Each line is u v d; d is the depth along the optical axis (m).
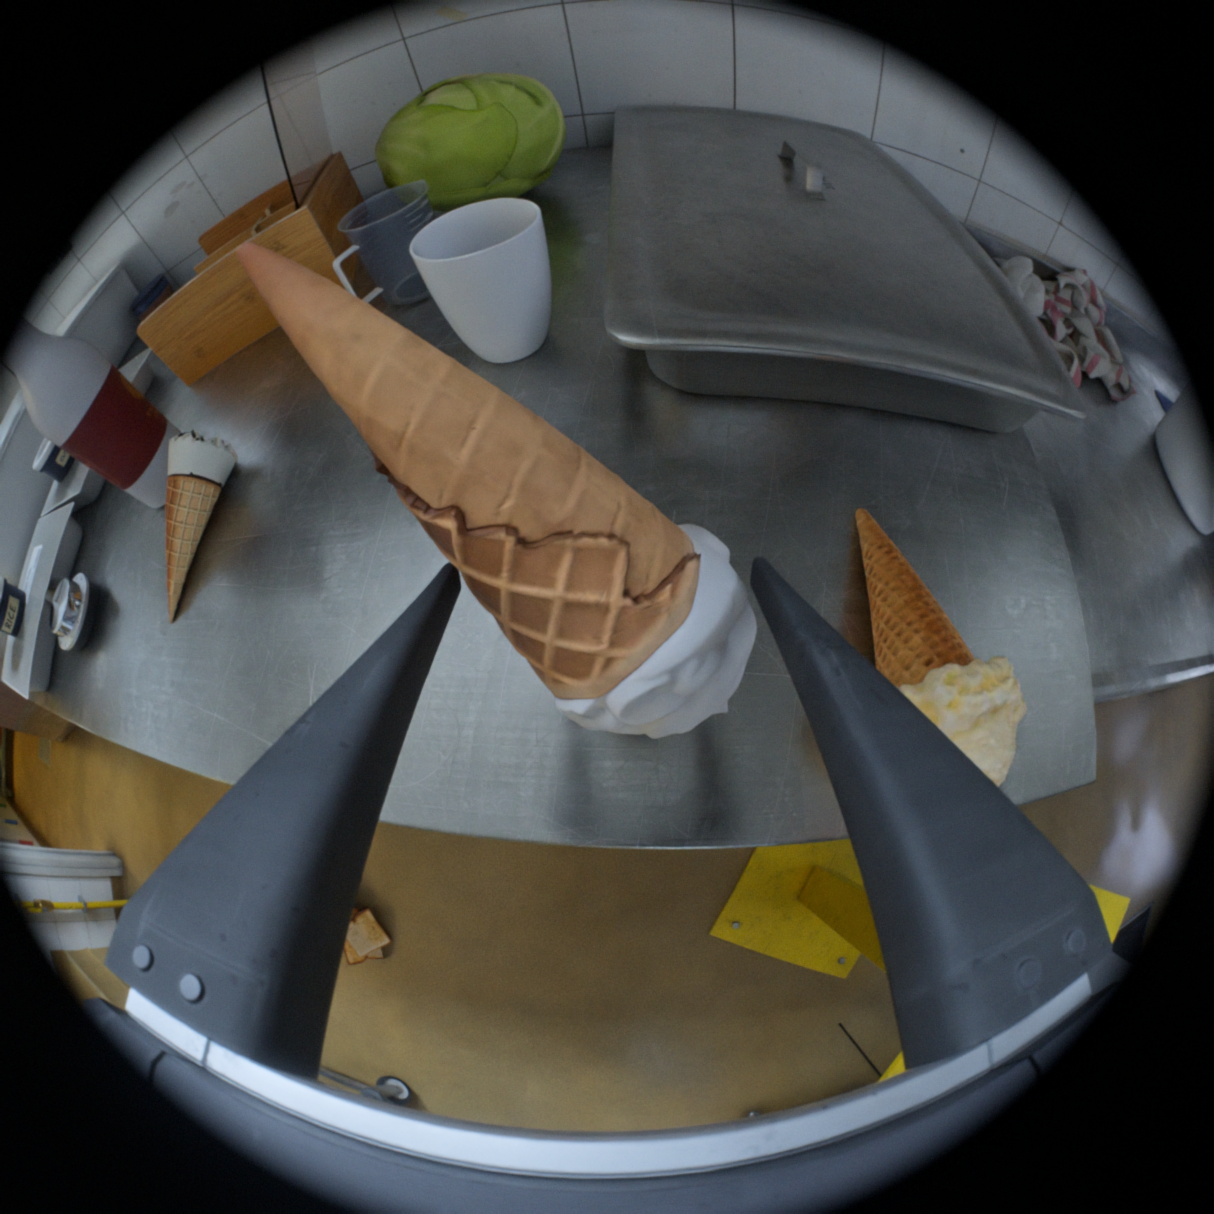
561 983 1.049
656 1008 1.000
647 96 0.359
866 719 0.075
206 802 1.293
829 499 0.248
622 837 0.210
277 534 0.285
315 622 0.261
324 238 0.305
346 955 1.038
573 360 0.296
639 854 1.141
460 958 1.091
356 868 0.066
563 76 0.330
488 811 0.220
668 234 0.243
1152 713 0.947
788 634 0.105
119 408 0.225
